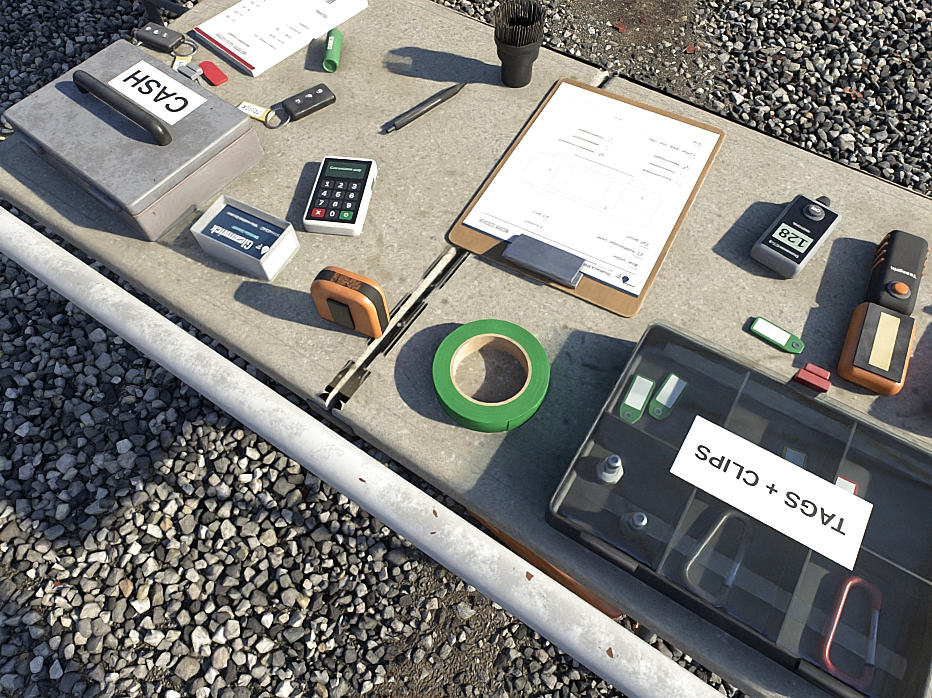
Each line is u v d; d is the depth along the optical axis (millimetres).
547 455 587
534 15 786
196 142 713
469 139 792
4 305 1611
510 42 771
